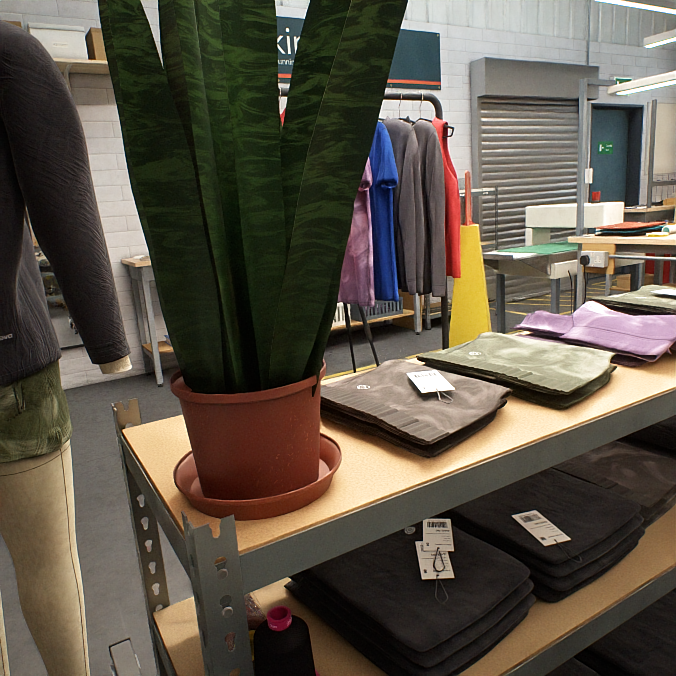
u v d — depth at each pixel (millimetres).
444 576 797
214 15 494
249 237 495
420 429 667
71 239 934
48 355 1020
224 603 503
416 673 694
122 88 478
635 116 7124
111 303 992
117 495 2539
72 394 4075
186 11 404
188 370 556
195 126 431
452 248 2348
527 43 5925
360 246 2157
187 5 405
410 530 933
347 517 557
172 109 494
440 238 2274
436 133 2189
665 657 1038
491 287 6124
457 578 808
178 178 510
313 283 491
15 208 935
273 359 525
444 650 702
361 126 415
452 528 924
